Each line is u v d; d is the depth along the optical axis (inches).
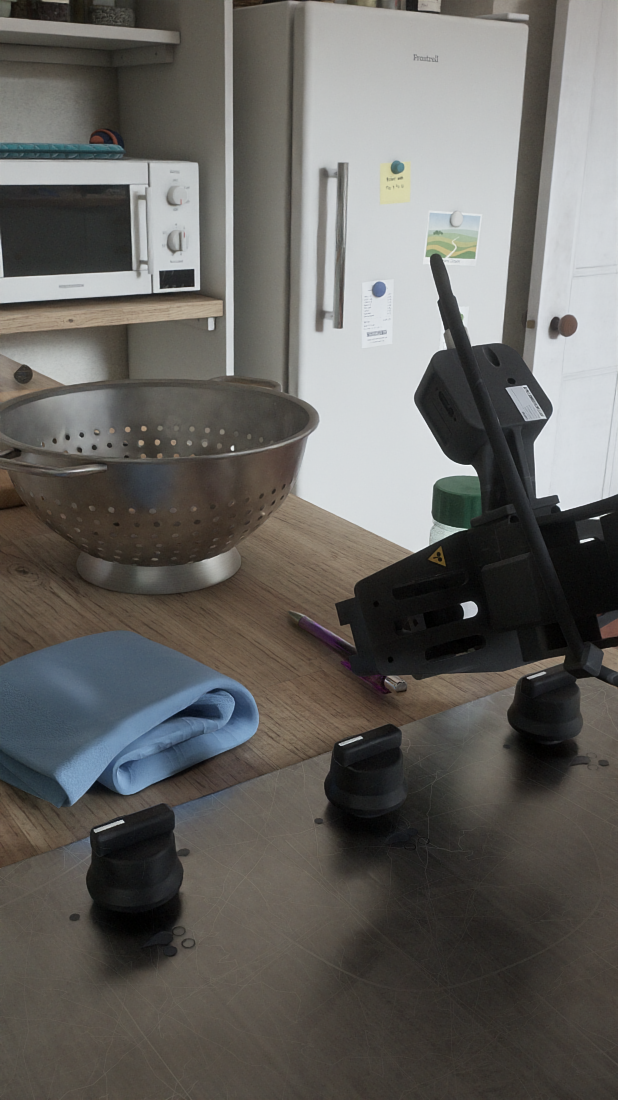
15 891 17.51
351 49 76.70
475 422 17.81
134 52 88.21
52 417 32.61
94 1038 14.70
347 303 83.37
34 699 21.82
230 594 29.63
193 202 83.59
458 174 85.66
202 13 80.08
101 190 79.45
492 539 18.40
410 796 20.28
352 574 31.18
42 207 77.37
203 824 19.32
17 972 15.82
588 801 20.26
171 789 20.74
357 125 78.93
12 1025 14.88
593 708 23.60
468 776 20.97
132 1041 14.67
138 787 20.46
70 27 78.34
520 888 17.85
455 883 17.94
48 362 97.64
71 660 23.21
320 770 21.05
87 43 85.00
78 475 25.34
